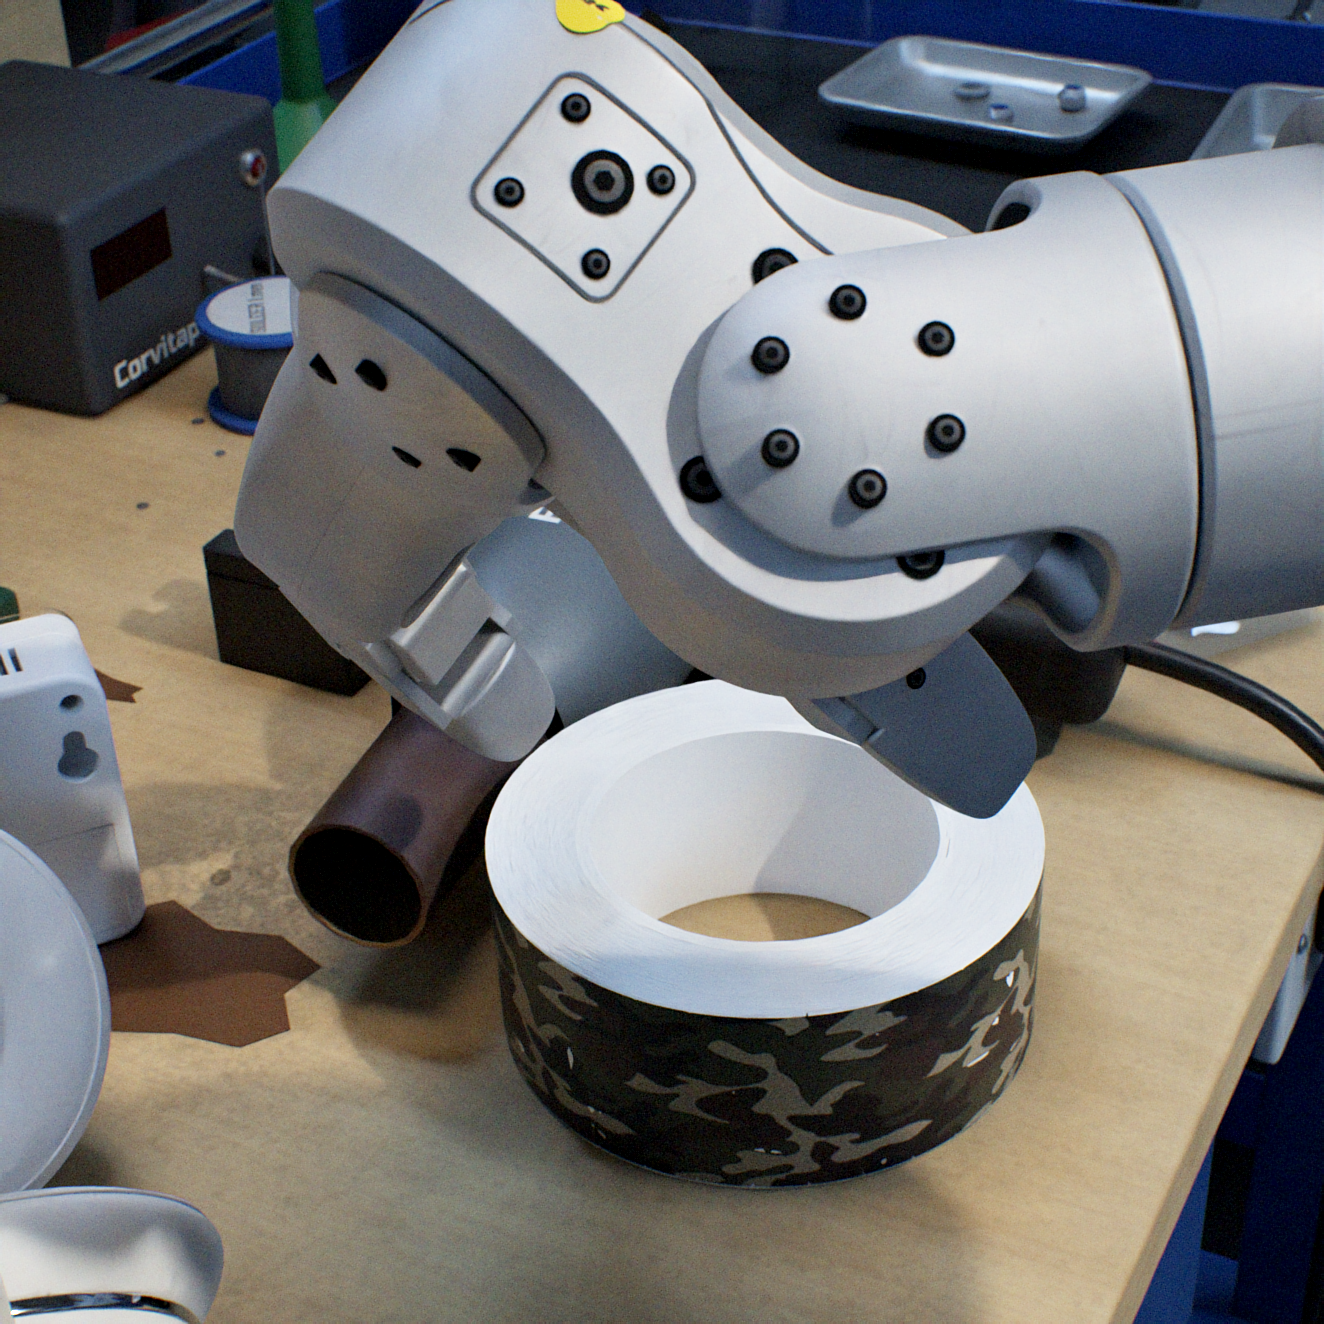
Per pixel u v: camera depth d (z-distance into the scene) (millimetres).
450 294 269
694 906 570
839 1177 491
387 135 275
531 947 488
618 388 275
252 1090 522
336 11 1309
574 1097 500
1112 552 276
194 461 771
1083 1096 511
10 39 924
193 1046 535
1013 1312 462
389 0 1353
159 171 794
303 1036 536
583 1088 496
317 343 293
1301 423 273
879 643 276
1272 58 1233
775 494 269
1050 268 274
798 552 274
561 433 280
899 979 473
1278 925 557
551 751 543
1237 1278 958
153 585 706
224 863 591
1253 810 594
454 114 273
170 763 628
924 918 488
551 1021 494
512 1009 513
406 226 269
